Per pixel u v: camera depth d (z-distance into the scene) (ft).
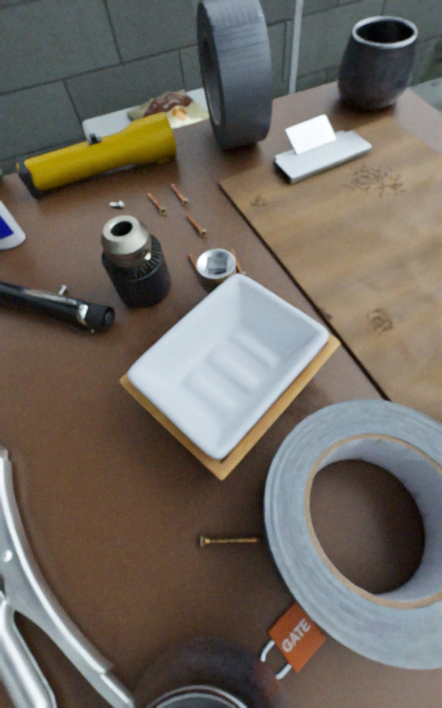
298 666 0.653
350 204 1.203
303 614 0.688
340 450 0.724
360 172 1.277
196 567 0.745
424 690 0.632
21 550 0.739
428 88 5.089
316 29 4.422
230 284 0.892
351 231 1.144
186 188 1.323
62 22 3.589
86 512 0.811
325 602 0.560
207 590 0.724
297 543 0.602
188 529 0.780
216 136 1.416
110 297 1.103
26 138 4.280
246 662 0.562
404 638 0.532
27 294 1.043
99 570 0.755
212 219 1.234
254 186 1.281
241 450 0.737
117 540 0.780
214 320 0.891
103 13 3.639
